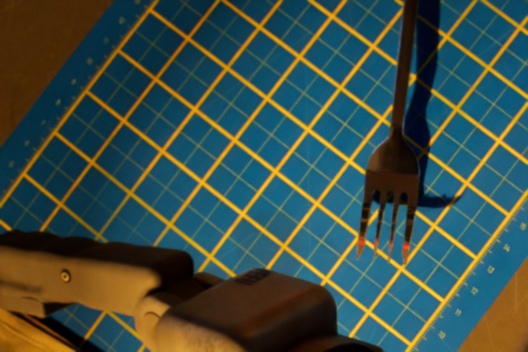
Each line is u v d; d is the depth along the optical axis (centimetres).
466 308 62.8
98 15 64.1
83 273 39.1
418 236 63.1
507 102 63.6
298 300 36.8
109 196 63.1
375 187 63.0
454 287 62.9
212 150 63.3
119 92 63.5
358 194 63.2
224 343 34.7
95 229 62.9
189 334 35.3
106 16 63.8
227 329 34.9
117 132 63.3
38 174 63.1
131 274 37.9
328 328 37.5
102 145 63.3
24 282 41.1
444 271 63.0
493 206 63.2
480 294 62.9
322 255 63.0
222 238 63.0
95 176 63.1
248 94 63.5
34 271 40.7
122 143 63.3
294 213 63.1
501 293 63.3
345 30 63.8
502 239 63.1
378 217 62.4
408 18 62.7
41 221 62.9
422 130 63.5
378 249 63.0
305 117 63.5
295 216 63.1
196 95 63.5
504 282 63.0
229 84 63.5
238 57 63.7
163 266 37.8
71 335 62.5
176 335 35.5
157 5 63.8
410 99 63.6
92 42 63.6
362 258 63.0
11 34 64.0
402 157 62.8
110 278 38.5
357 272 62.9
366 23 63.8
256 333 35.2
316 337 36.7
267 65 63.6
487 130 63.5
